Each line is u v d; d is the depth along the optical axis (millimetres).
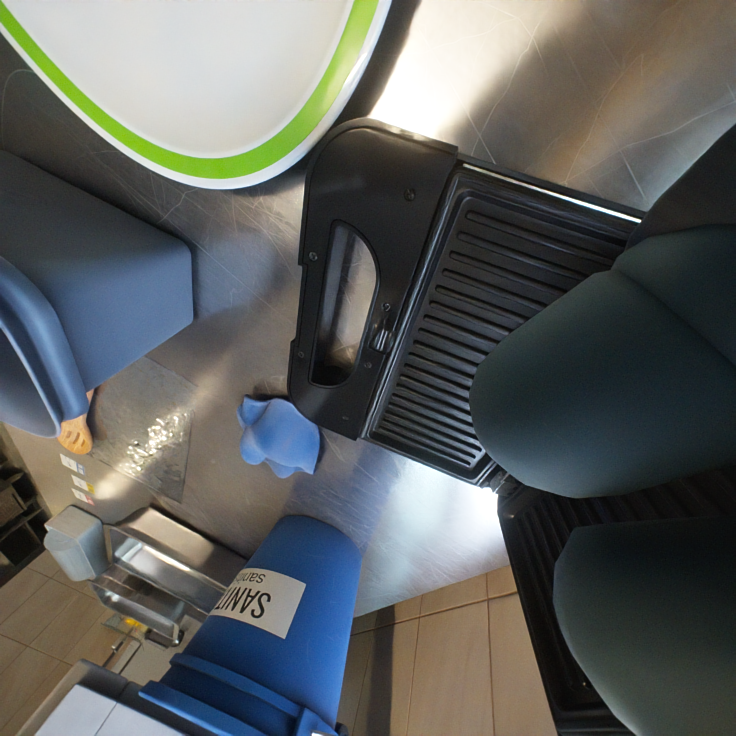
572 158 158
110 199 249
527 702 382
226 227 234
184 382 363
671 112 141
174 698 294
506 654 435
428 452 264
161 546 585
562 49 139
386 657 667
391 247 170
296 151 170
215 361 326
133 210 249
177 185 226
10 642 1864
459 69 151
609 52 137
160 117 191
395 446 264
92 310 188
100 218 224
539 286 163
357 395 242
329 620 378
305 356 235
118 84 189
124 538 680
